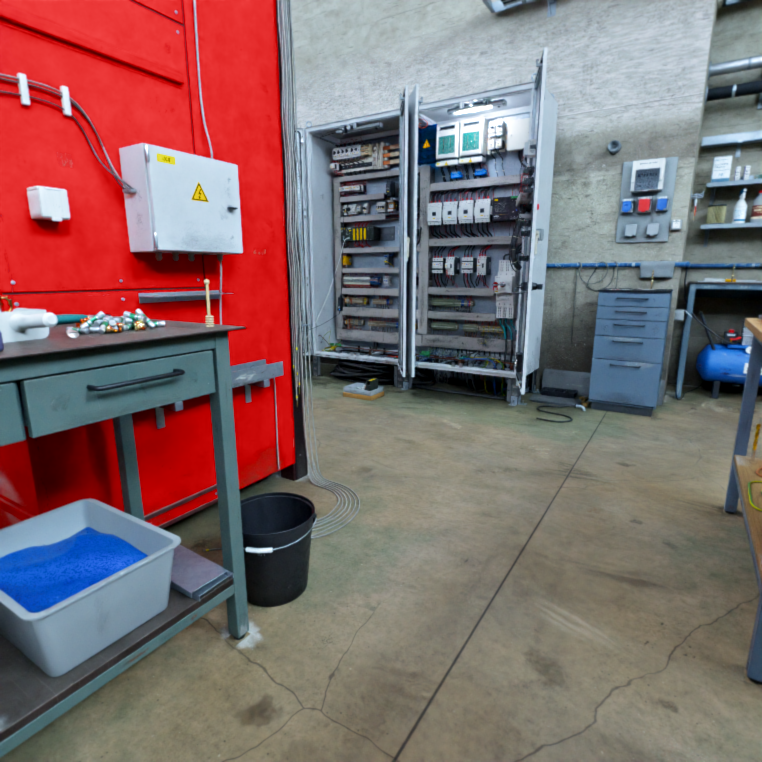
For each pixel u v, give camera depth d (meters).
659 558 1.691
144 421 1.625
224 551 1.262
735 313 4.012
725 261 3.983
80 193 1.376
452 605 1.454
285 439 2.234
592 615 1.411
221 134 1.750
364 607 1.445
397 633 1.341
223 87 1.734
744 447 1.928
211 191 1.582
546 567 1.640
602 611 1.427
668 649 1.283
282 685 1.172
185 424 1.764
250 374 1.854
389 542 1.793
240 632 1.307
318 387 4.214
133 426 1.594
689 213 3.854
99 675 0.981
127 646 1.030
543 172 3.473
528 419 3.291
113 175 1.399
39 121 1.272
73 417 0.878
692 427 3.118
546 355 4.059
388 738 1.039
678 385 3.815
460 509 2.042
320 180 4.477
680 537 1.825
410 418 3.316
